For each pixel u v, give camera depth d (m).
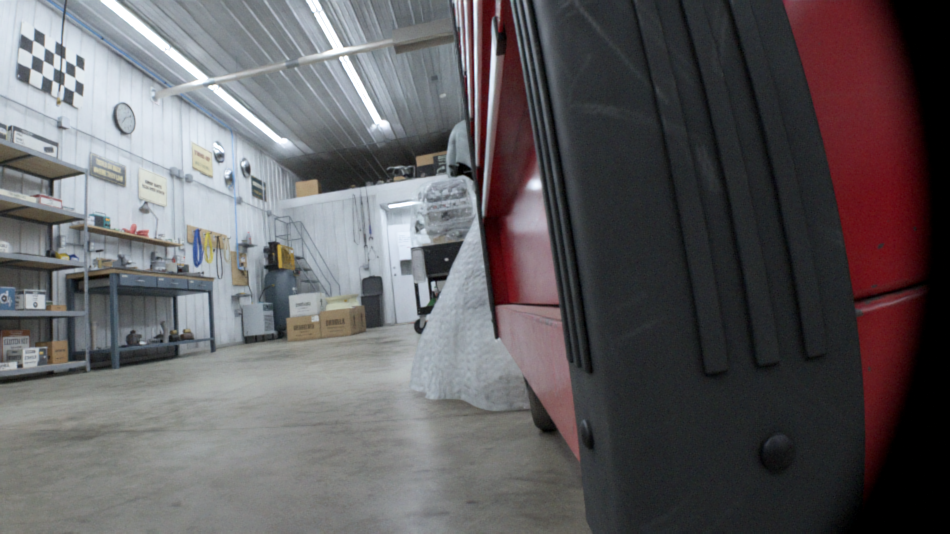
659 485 0.109
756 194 0.113
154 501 0.790
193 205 7.331
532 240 0.542
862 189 0.114
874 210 0.112
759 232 0.112
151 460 1.066
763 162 0.114
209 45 6.151
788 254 0.110
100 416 1.731
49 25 4.830
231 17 5.639
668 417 0.111
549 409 0.308
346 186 13.649
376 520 0.652
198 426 1.432
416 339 4.505
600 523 0.141
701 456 0.108
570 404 0.226
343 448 1.046
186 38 5.930
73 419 1.689
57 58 4.887
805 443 0.102
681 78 0.121
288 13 5.698
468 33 0.680
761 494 0.103
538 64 0.152
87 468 1.015
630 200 0.120
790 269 0.109
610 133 0.123
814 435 0.102
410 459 0.917
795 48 0.116
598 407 0.133
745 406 0.107
